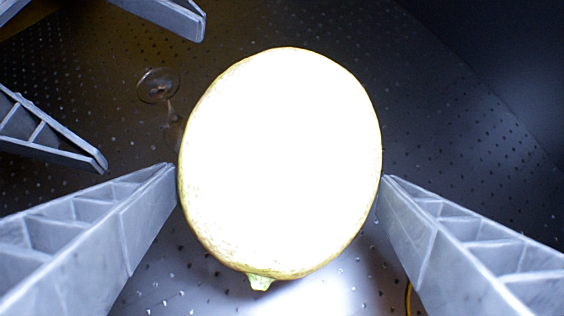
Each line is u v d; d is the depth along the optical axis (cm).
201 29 13.3
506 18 39.6
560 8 32.1
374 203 40.8
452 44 52.7
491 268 6.3
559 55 34.8
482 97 48.7
